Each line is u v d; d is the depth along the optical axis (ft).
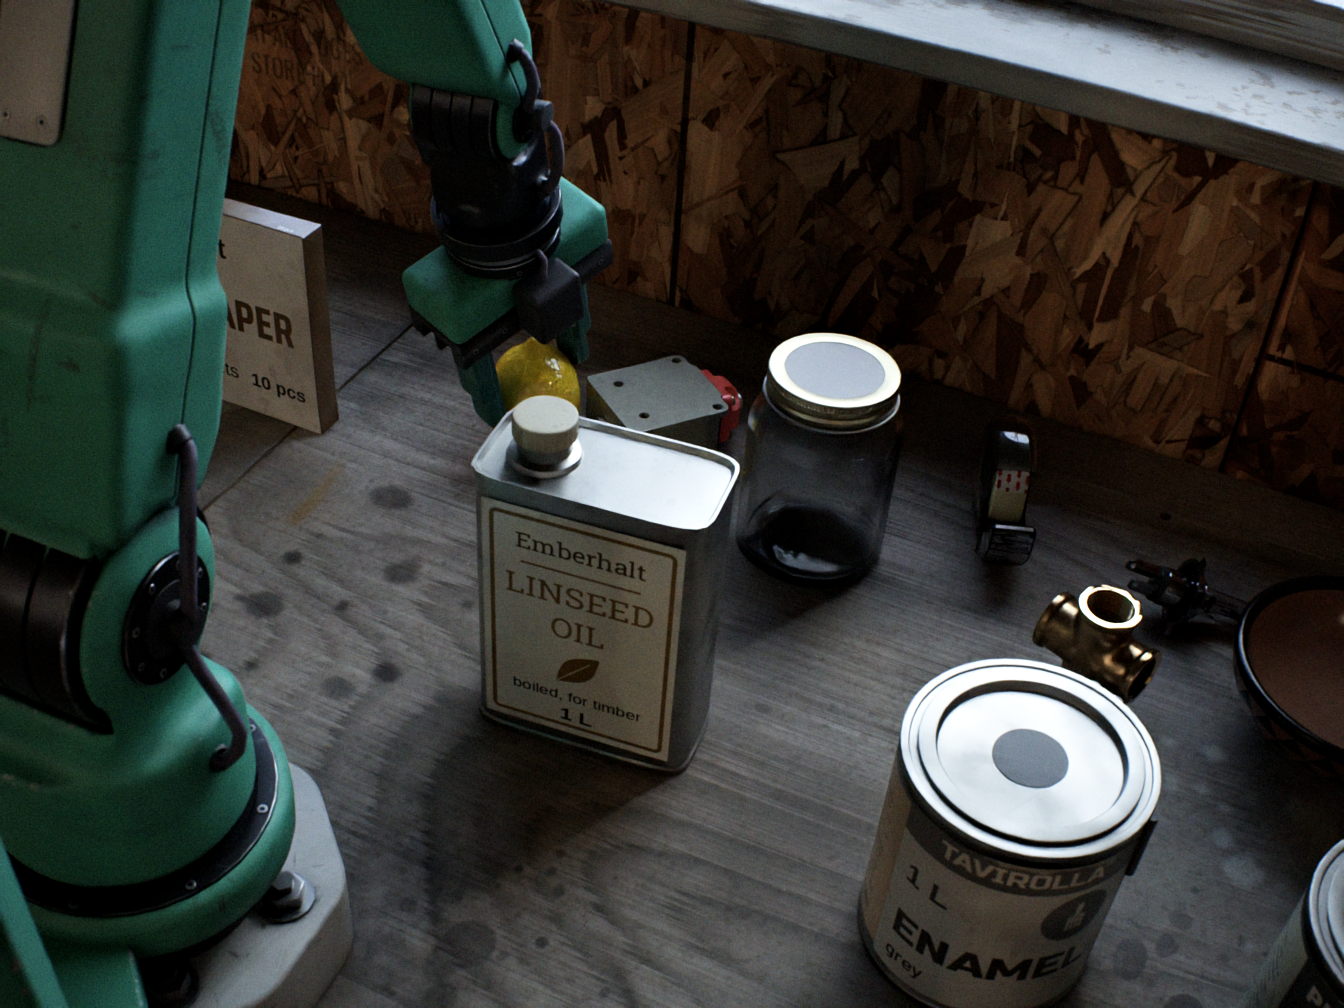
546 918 2.291
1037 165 3.077
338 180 3.921
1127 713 2.132
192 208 1.569
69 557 1.613
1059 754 2.078
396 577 2.866
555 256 2.726
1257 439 3.206
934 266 3.319
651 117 3.413
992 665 2.196
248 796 1.977
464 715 2.606
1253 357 3.102
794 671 2.731
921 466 3.222
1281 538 3.104
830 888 2.362
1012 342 3.341
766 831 2.445
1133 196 3.023
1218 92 2.903
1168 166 2.953
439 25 2.110
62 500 1.585
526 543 2.305
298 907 2.088
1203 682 2.757
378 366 3.401
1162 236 3.043
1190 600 2.810
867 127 3.197
